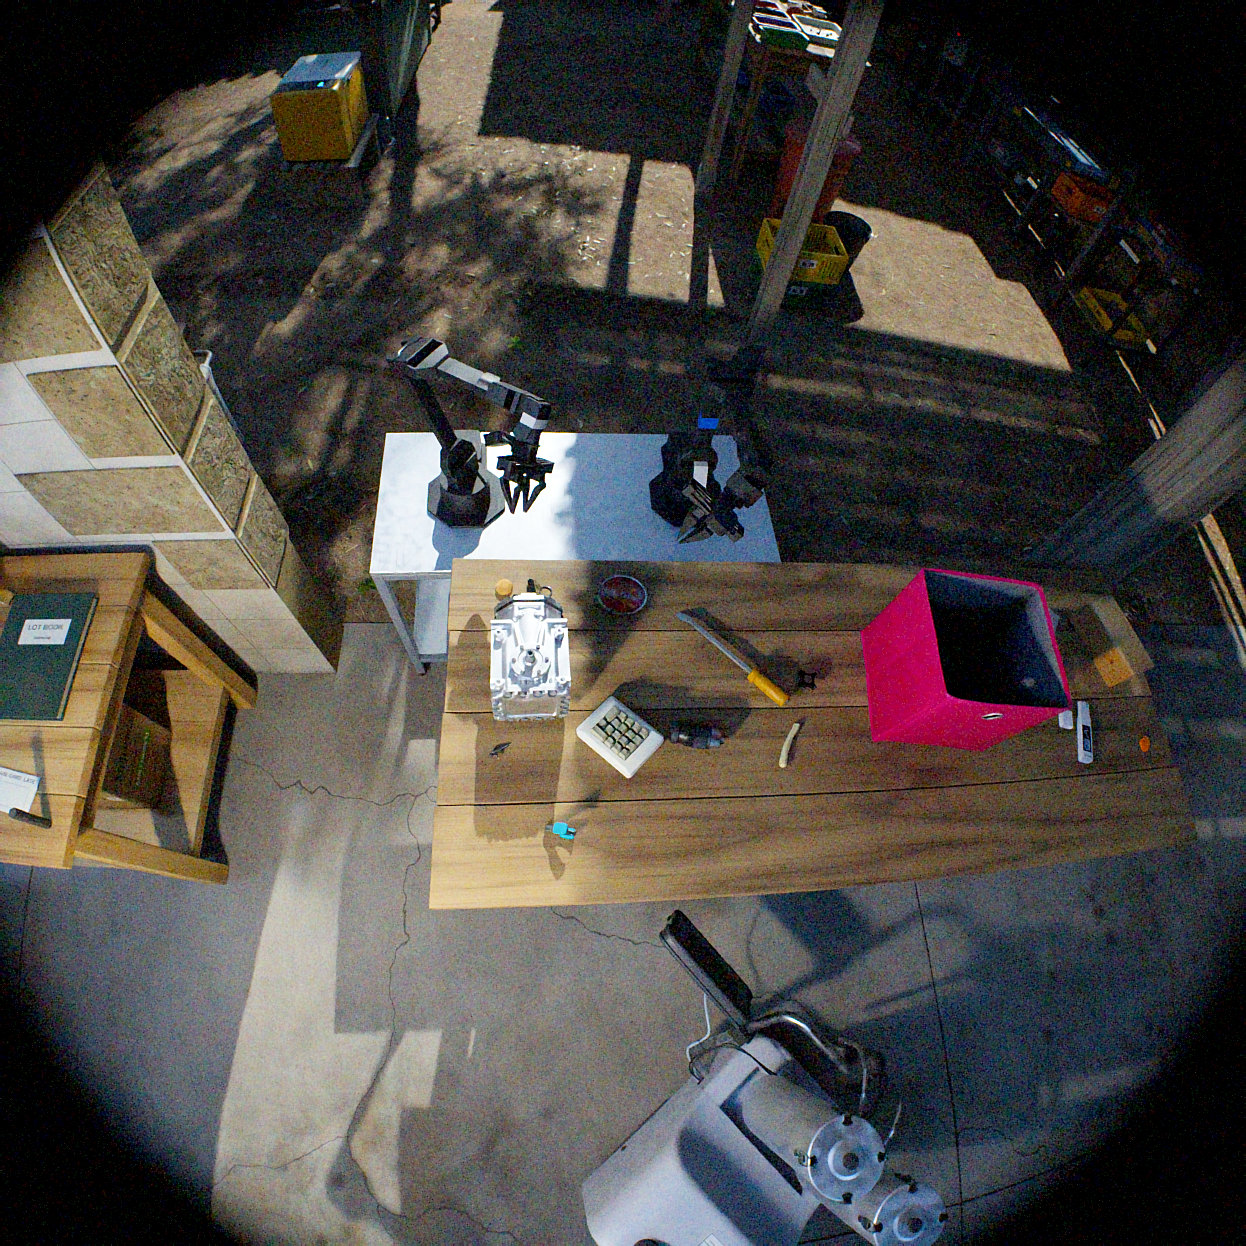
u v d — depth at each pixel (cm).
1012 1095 169.1
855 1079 123.2
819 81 209.6
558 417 270.5
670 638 137.2
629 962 179.0
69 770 110.9
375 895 179.9
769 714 131.5
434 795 194.7
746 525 169.6
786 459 273.0
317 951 171.2
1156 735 139.0
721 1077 151.8
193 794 166.0
